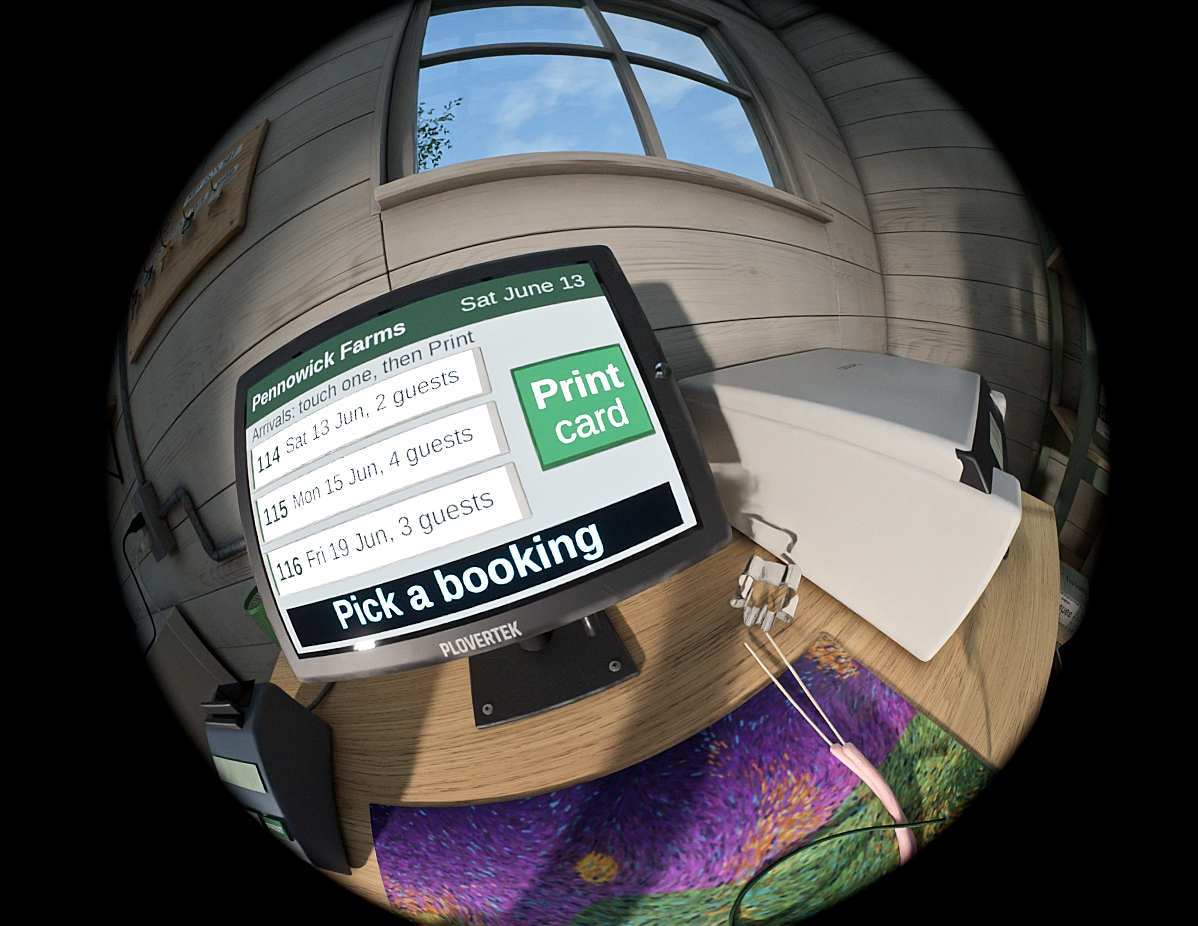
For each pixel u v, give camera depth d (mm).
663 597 263
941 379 183
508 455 124
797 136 310
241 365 160
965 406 118
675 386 151
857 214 441
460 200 219
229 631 182
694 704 160
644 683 185
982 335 304
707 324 377
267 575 80
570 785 115
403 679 195
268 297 156
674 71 233
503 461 123
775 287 402
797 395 207
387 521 104
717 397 282
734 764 108
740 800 83
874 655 136
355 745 114
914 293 472
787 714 128
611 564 127
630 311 152
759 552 283
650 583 132
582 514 127
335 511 98
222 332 128
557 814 93
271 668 238
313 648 82
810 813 55
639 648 217
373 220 188
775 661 171
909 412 135
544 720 165
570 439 129
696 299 359
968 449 81
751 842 52
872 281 526
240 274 117
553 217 263
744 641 197
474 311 130
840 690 125
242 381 87
